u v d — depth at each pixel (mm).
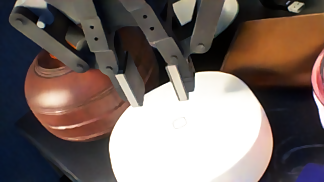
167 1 259
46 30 256
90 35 247
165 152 310
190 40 258
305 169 227
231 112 315
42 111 375
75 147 422
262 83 367
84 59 272
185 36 259
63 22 271
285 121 342
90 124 369
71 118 365
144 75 380
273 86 363
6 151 1190
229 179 283
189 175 288
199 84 355
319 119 330
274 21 419
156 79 400
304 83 348
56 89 362
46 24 258
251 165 288
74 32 279
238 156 284
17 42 1125
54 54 268
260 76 368
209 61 442
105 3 237
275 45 390
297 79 351
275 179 306
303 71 351
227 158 286
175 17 266
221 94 334
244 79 375
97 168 387
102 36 247
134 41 382
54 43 261
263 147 296
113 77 288
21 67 1151
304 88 351
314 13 434
